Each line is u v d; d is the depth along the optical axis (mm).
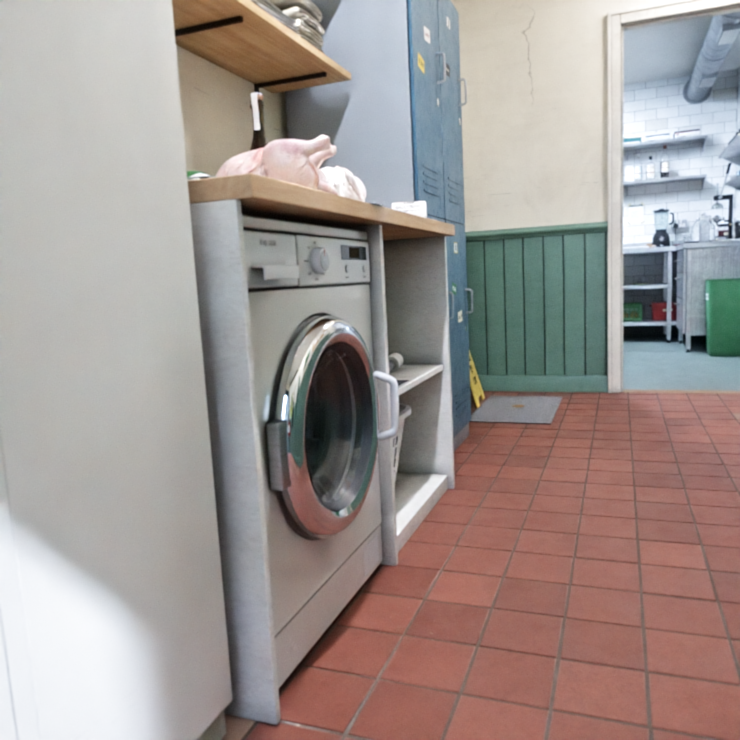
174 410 923
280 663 1171
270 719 1097
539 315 3956
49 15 720
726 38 4523
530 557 1691
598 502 2062
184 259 944
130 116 840
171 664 917
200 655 980
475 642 1313
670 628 1328
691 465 2394
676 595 1458
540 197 3855
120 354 823
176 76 927
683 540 1745
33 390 701
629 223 6717
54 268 727
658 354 5407
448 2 2588
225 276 1002
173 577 921
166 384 907
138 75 854
